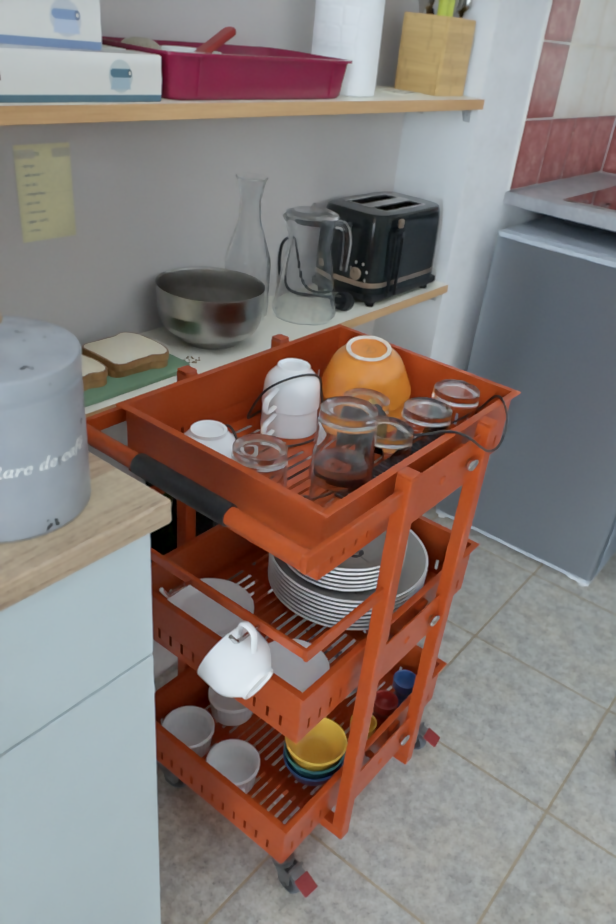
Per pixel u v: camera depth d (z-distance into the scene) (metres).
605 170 2.265
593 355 1.754
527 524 2.042
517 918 1.245
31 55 0.812
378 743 1.315
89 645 0.583
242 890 1.235
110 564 0.564
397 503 0.876
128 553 0.575
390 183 1.752
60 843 0.664
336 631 0.891
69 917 0.728
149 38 1.111
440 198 1.709
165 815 1.332
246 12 1.230
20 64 0.806
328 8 1.239
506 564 2.069
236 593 1.196
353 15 1.232
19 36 0.838
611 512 1.877
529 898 1.276
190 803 1.357
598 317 1.714
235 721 1.362
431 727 1.562
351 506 0.845
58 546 0.512
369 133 1.614
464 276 1.851
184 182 1.272
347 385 1.119
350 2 1.222
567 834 1.386
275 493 0.841
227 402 1.113
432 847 1.335
